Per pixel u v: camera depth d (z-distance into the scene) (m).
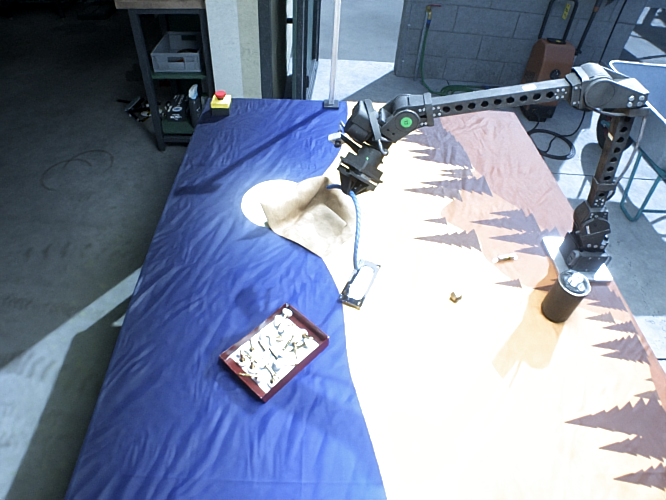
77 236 2.124
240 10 1.976
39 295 1.856
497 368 0.955
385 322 1.032
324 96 3.254
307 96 2.860
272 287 1.088
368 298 1.079
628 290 2.053
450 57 3.445
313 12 3.035
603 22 3.194
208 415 0.849
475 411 0.881
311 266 1.143
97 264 2.003
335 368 0.941
